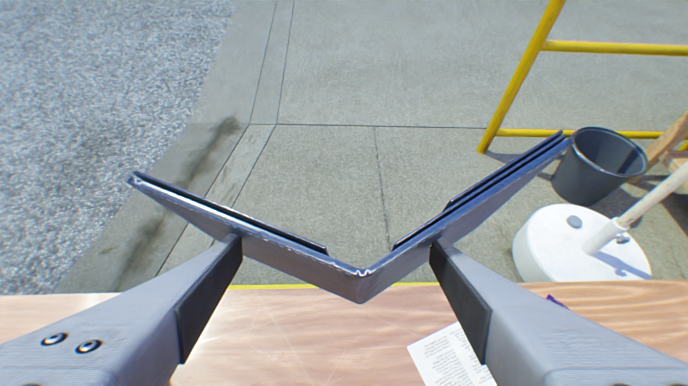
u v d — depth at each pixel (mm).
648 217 1470
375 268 98
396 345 408
